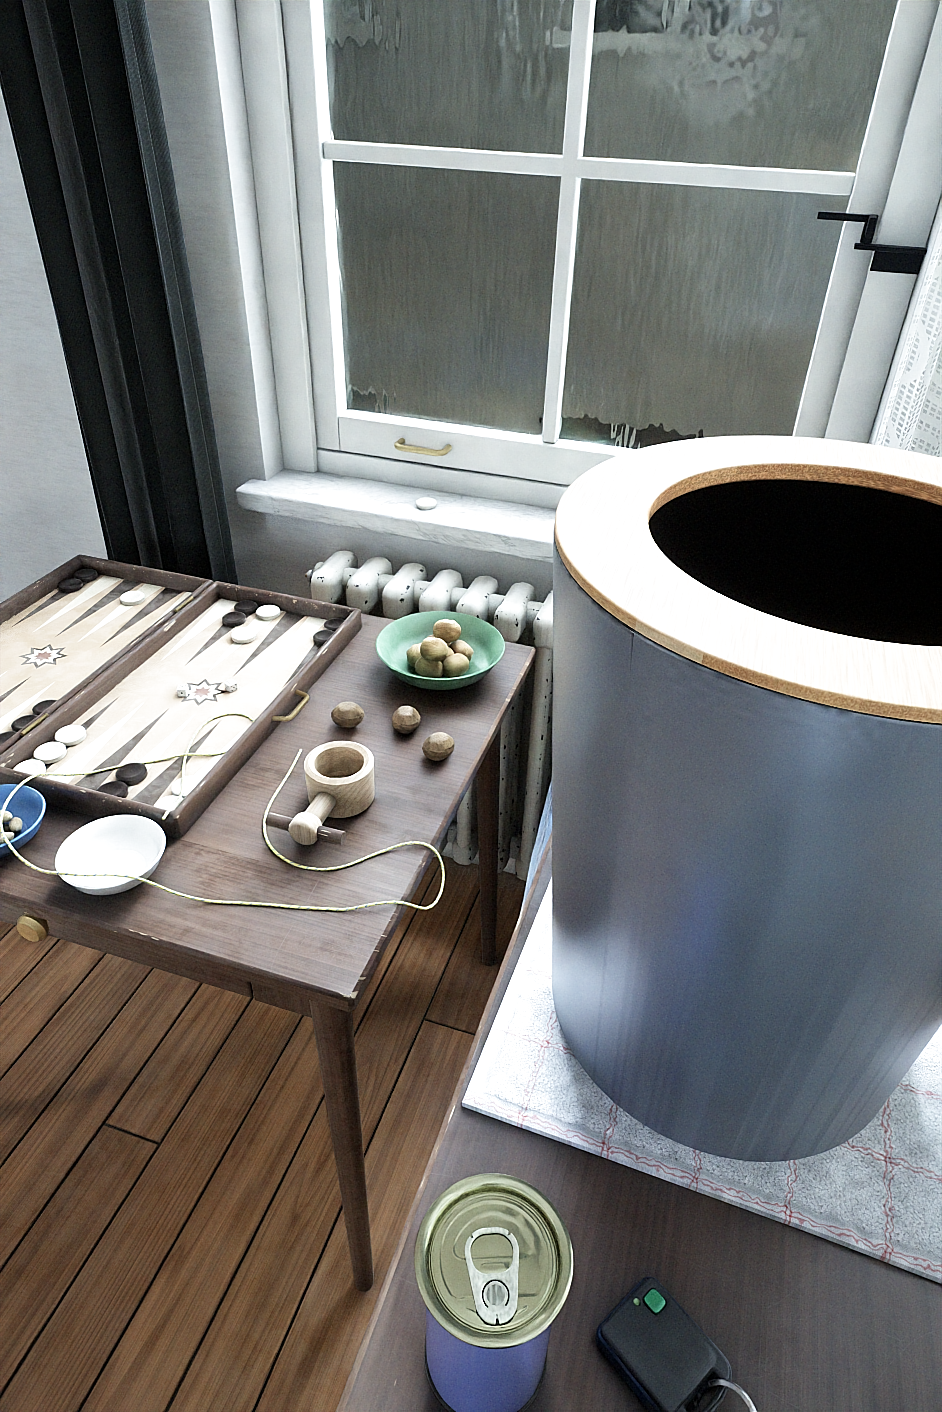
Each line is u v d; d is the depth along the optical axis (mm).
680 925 373
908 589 487
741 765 308
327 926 840
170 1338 1136
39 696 1108
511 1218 358
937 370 1090
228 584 1309
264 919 844
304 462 1499
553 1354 398
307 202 1287
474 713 1123
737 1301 417
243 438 1440
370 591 1366
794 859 322
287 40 1183
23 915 913
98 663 1172
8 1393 1087
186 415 1288
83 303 1272
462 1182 366
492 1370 343
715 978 380
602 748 360
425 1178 459
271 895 869
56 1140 1334
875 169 1067
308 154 1252
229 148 1208
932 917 335
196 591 1289
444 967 1608
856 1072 411
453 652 1179
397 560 1478
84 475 1582
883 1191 456
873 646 300
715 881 347
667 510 481
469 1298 335
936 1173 465
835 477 443
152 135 1101
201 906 855
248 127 1237
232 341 1353
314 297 1360
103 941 940
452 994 1562
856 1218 445
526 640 1422
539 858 1184
